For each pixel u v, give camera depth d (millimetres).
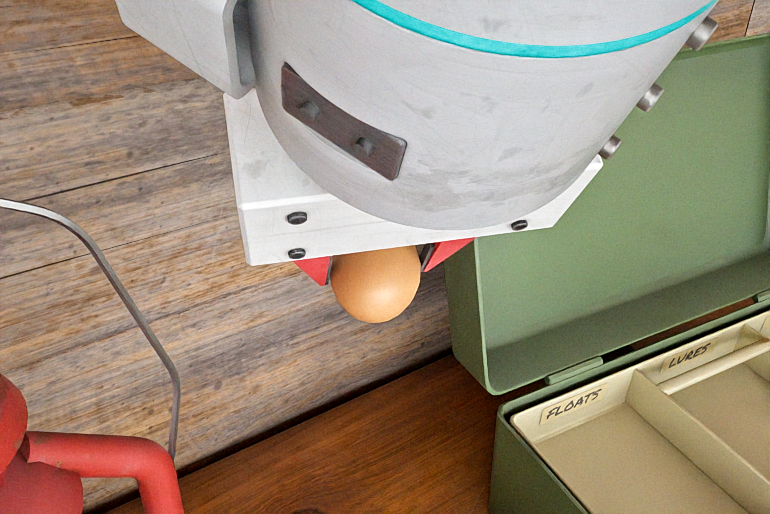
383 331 634
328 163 162
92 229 430
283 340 570
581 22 105
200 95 431
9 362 437
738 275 621
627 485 479
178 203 454
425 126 133
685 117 580
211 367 540
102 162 415
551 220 261
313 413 629
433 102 126
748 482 457
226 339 536
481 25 106
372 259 312
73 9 364
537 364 512
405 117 133
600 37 110
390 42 116
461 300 484
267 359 569
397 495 544
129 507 527
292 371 591
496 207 166
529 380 495
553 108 127
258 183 208
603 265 575
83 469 275
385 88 127
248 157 211
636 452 503
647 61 124
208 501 534
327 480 553
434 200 160
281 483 549
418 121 133
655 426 521
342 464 566
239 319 534
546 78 118
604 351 523
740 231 645
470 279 463
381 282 308
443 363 669
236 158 211
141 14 163
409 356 671
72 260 431
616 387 527
